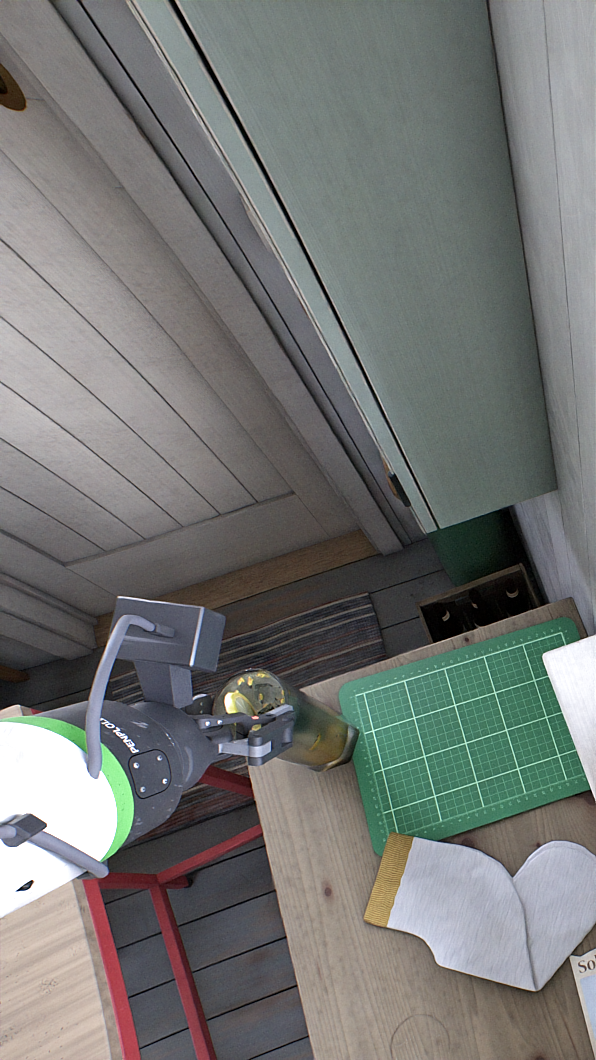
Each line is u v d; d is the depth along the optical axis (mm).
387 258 435
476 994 719
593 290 338
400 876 752
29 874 362
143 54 894
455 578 1749
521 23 317
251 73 354
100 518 1542
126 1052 712
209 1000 1550
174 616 498
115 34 884
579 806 772
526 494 719
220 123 363
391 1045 707
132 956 1583
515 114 369
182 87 354
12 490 1423
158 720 487
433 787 781
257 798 787
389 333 485
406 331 489
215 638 518
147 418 1353
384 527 1749
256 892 1616
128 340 1215
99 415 1320
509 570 1618
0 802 350
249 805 1677
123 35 885
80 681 1784
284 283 1103
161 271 1128
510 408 596
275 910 1603
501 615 1695
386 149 386
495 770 784
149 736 452
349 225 411
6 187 1049
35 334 1185
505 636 833
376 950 735
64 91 898
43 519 1502
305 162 380
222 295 1079
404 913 741
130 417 1340
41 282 1129
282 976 1560
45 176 1033
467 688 815
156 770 447
